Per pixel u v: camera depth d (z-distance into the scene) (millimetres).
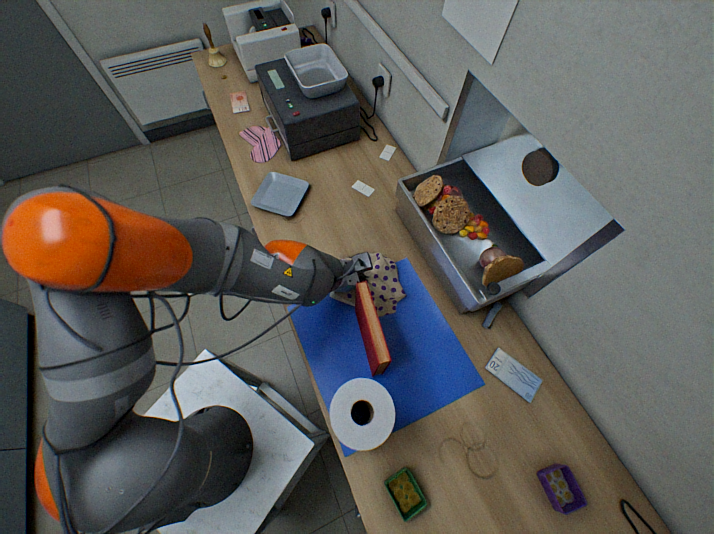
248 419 925
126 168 2377
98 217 378
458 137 936
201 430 682
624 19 461
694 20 397
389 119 1248
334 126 1146
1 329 1596
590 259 655
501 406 828
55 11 1694
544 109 627
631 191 536
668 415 622
